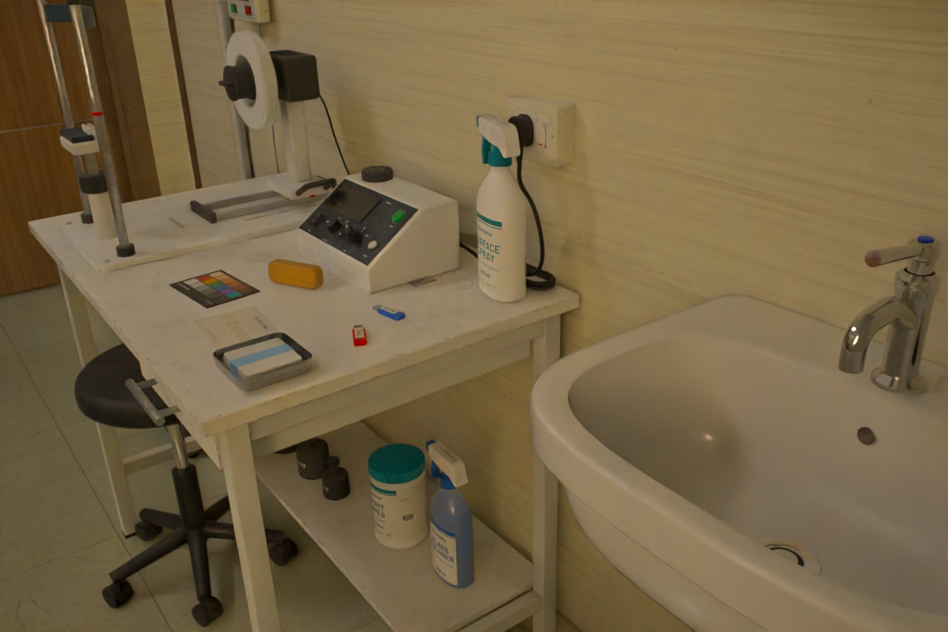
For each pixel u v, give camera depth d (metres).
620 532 0.750
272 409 1.026
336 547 1.621
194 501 1.804
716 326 0.957
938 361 0.869
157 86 3.610
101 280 1.387
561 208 1.284
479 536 1.638
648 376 0.941
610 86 1.136
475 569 1.554
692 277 1.108
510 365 1.510
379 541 1.625
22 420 2.486
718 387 0.945
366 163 1.742
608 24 1.109
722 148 1.016
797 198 0.951
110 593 1.758
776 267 0.999
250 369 1.046
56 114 3.240
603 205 1.208
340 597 1.790
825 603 0.569
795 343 0.914
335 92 1.768
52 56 1.502
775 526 0.856
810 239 0.952
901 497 0.813
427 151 1.543
